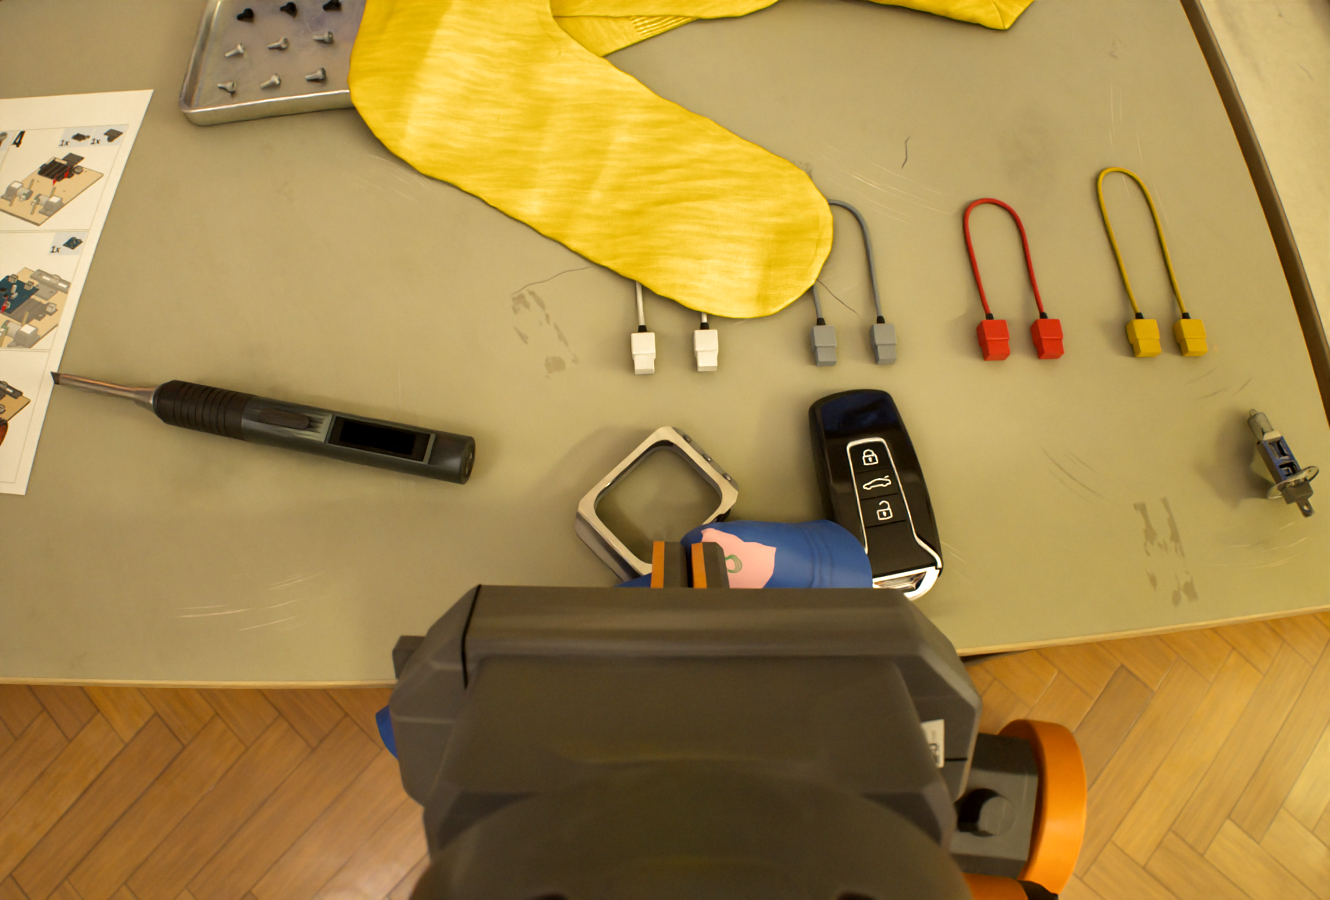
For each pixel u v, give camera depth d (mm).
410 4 375
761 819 99
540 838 100
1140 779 973
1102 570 322
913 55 394
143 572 316
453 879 103
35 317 349
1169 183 376
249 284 354
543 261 357
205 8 385
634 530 325
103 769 958
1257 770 973
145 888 917
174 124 380
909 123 381
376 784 966
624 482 330
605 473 331
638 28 393
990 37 399
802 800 104
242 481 328
